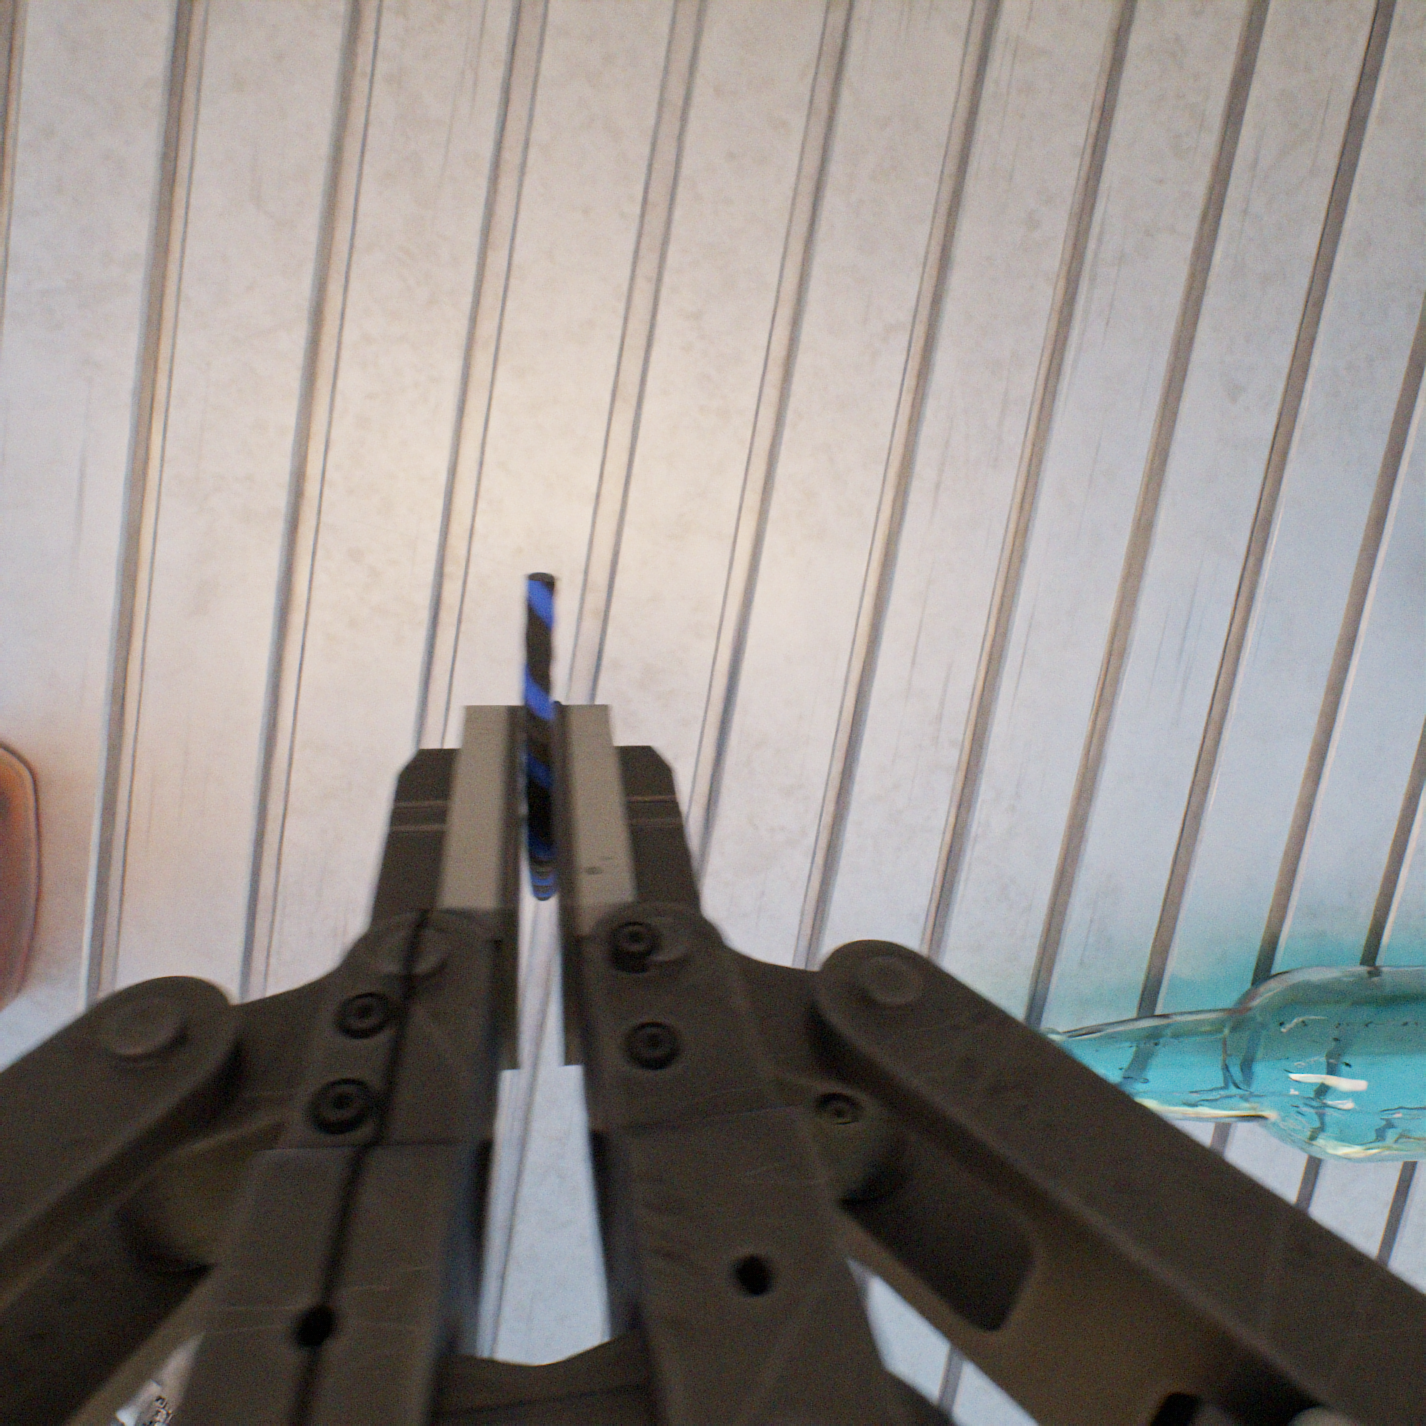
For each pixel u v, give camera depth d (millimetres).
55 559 305
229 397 306
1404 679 392
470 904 86
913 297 336
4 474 299
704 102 315
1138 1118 72
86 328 296
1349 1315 61
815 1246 57
